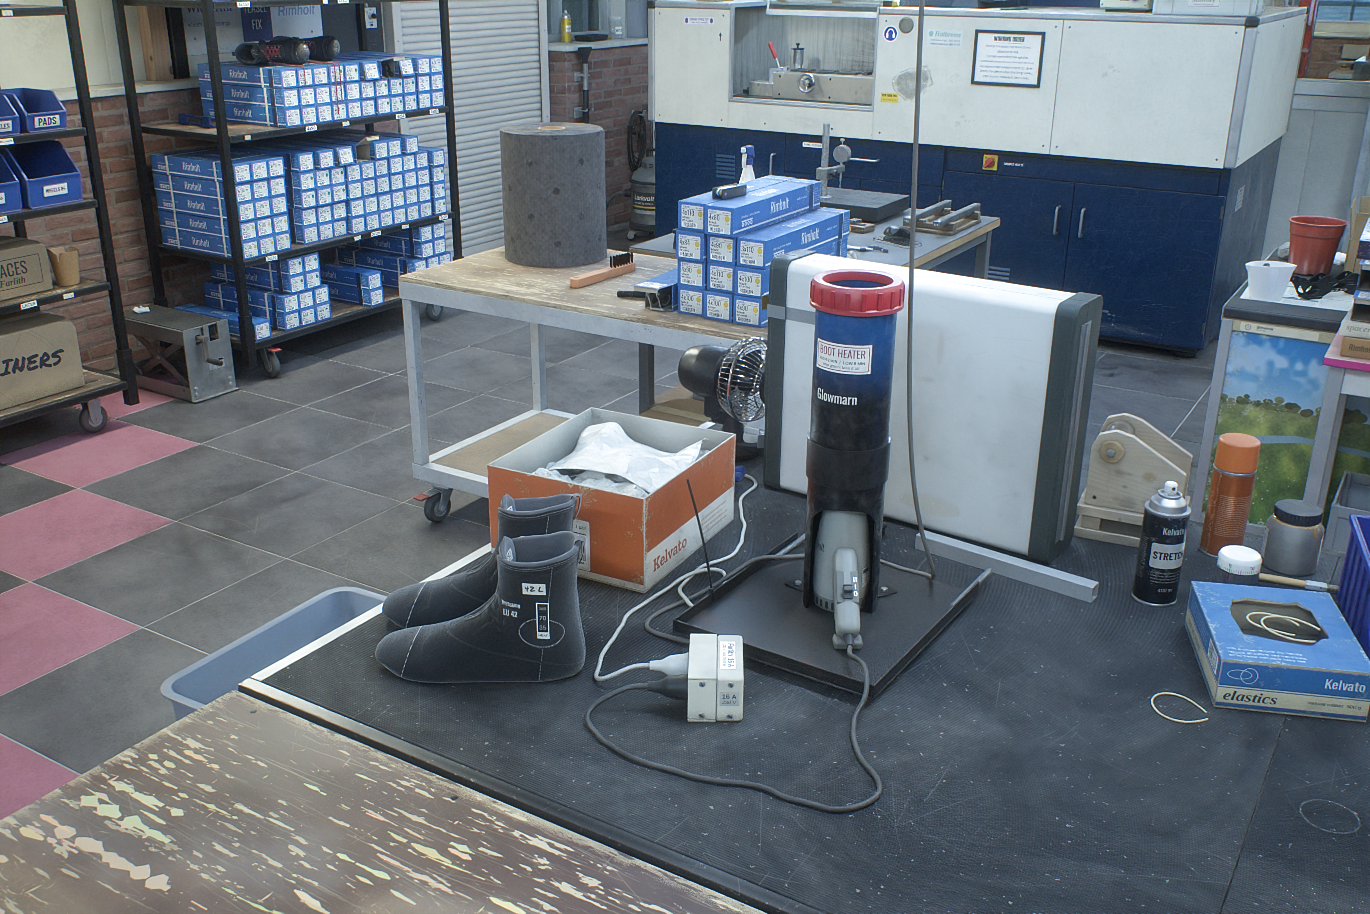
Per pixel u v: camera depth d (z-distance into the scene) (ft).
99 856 4.519
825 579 6.112
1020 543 6.827
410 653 5.654
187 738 5.198
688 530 6.792
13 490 14.182
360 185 18.593
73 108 16.990
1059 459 6.546
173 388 17.073
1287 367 11.703
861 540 6.044
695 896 4.345
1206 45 17.354
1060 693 5.612
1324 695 5.402
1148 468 6.857
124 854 4.530
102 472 14.683
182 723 5.298
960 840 4.678
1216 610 5.829
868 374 5.668
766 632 5.994
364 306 19.268
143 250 18.308
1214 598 5.936
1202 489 12.423
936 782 5.004
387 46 22.077
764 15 22.341
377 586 12.091
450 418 16.442
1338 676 5.361
